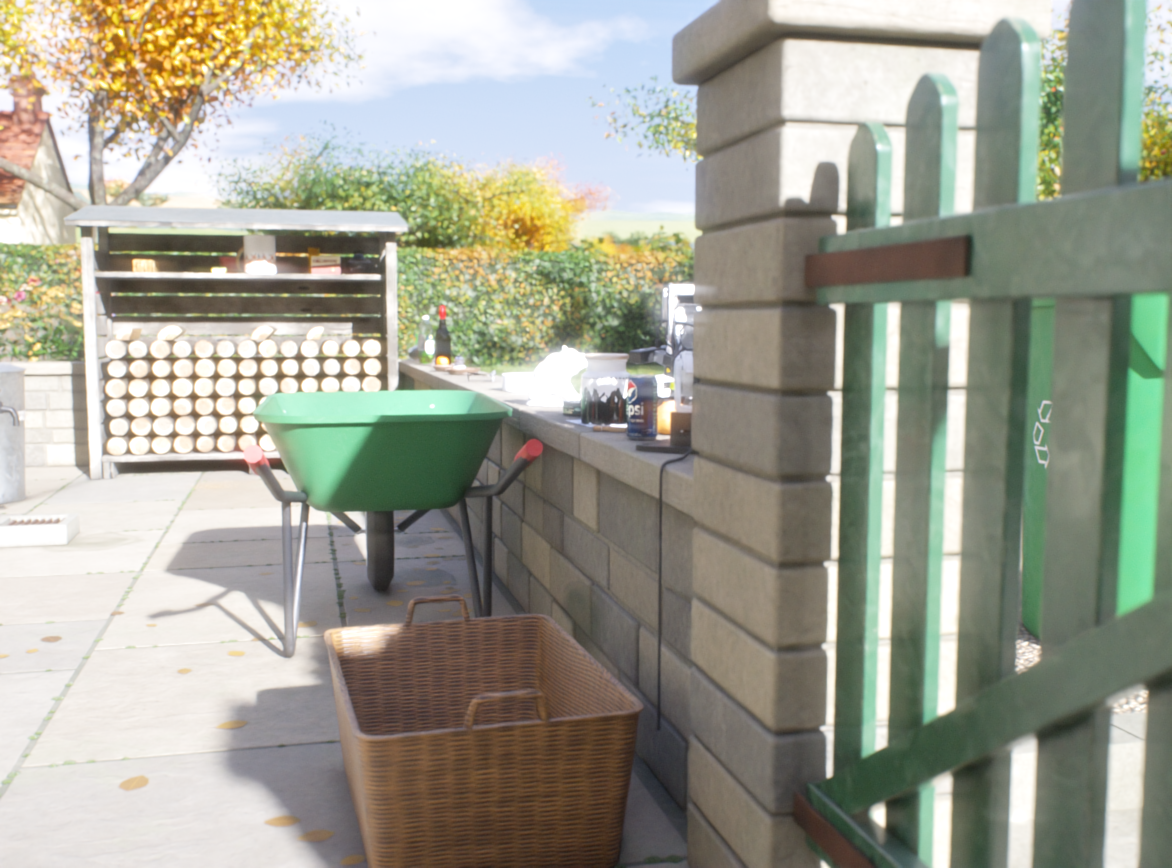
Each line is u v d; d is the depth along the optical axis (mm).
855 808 1223
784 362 1306
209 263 6238
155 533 4263
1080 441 895
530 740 1567
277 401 3226
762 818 1383
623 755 1614
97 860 1678
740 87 1396
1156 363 2184
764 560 1380
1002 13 1298
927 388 1112
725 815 1505
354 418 2550
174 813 1838
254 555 3862
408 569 3647
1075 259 847
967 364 1044
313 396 3345
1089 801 897
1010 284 925
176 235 6184
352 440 2597
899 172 1316
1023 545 2556
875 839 1182
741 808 1449
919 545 1133
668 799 1899
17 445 4993
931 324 1102
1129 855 1696
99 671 2584
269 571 3616
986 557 1022
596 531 2337
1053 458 928
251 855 1694
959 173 1334
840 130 1297
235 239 6257
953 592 1391
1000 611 1005
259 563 3734
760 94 1337
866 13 1260
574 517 2547
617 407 2466
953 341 1353
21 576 3548
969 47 1325
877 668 1260
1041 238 885
